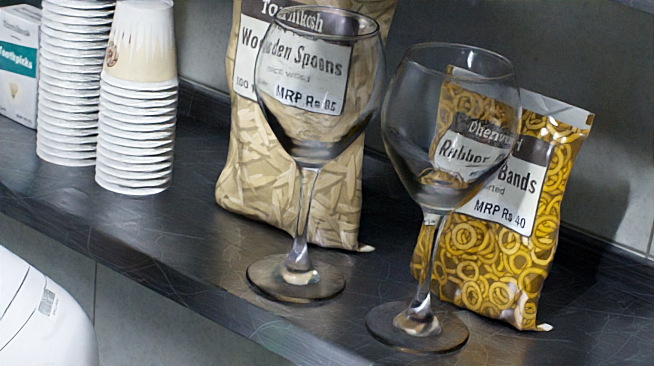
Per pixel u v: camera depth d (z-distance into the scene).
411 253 1.047
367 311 0.950
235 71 1.031
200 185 1.120
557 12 1.019
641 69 0.988
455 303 0.970
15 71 1.185
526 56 1.045
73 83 1.098
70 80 1.097
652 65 0.982
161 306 1.383
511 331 0.947
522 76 1.052
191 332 1.365
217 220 1.060
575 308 0.992
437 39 1.092
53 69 1.098
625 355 0.933
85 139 1.121
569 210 1.057
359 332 0.920
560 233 1.049
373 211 1.113
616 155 1.019
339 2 0.968
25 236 1.495
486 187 0.930
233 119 1.062
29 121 1.189
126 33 1.042
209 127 1.247
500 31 1.054
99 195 1.077
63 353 0.863
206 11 1.240
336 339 0.907
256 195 1.047
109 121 1.070
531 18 1.034
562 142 0.892
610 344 0.946
